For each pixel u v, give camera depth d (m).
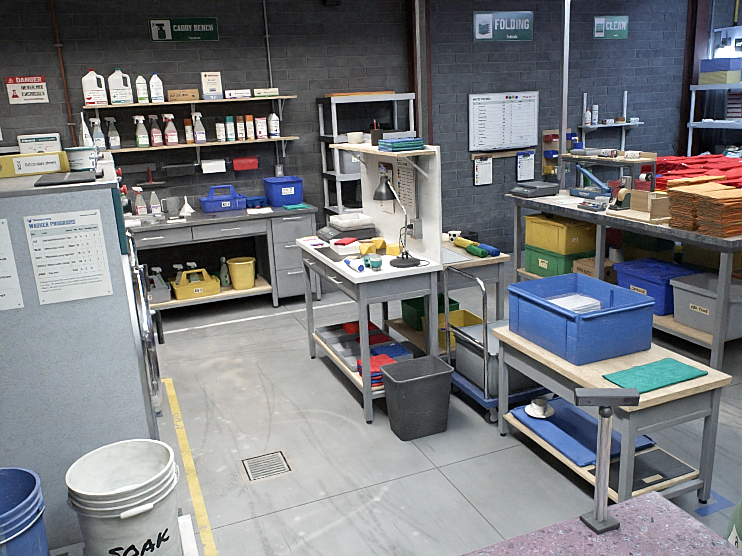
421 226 3.832
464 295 6.122
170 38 5.759
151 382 2.273
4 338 1.998
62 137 5.626
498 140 7.227
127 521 1.806
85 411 2.142
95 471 1.996
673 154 8.245
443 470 3.274
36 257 1.977
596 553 1.309
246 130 6.196
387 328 4.966
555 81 7.346
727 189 4.178
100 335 2.104
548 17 7.125
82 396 2.127
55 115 5.566
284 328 5.477
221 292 5.915
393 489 3.136
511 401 3.680
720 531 2.715
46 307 2.023
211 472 3.364
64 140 5.636
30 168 2.373
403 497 3.069
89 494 1.764
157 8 5.668
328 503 3.053
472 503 2.996
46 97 5.505
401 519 2.909
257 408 4.052
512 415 3.504
